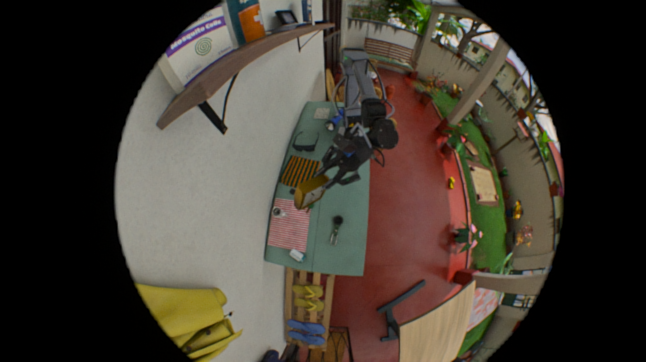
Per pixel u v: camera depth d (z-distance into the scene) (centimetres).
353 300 107.6
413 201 142.6
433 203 142.4
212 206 21.9
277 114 45.9
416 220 135.6
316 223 51.4
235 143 27.4
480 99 188.8
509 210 126.2
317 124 67.7
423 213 138.2
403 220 135.5
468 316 37.2
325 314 59.8
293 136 64.7
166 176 9.0
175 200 11.4
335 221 51.6
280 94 43.1
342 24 135.8
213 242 21.4
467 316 37.5
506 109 101.7
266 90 33.3
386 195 144.0
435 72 220.9
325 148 62.5
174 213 11.0
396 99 206.6
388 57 205.9
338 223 51.4
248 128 31.2
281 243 48.1
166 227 8.7
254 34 9.1
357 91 42.2
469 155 172.6
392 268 119.0
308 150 60.1
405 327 43.0
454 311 42.4
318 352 77.6
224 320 13.1
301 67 52.2
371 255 123.6
